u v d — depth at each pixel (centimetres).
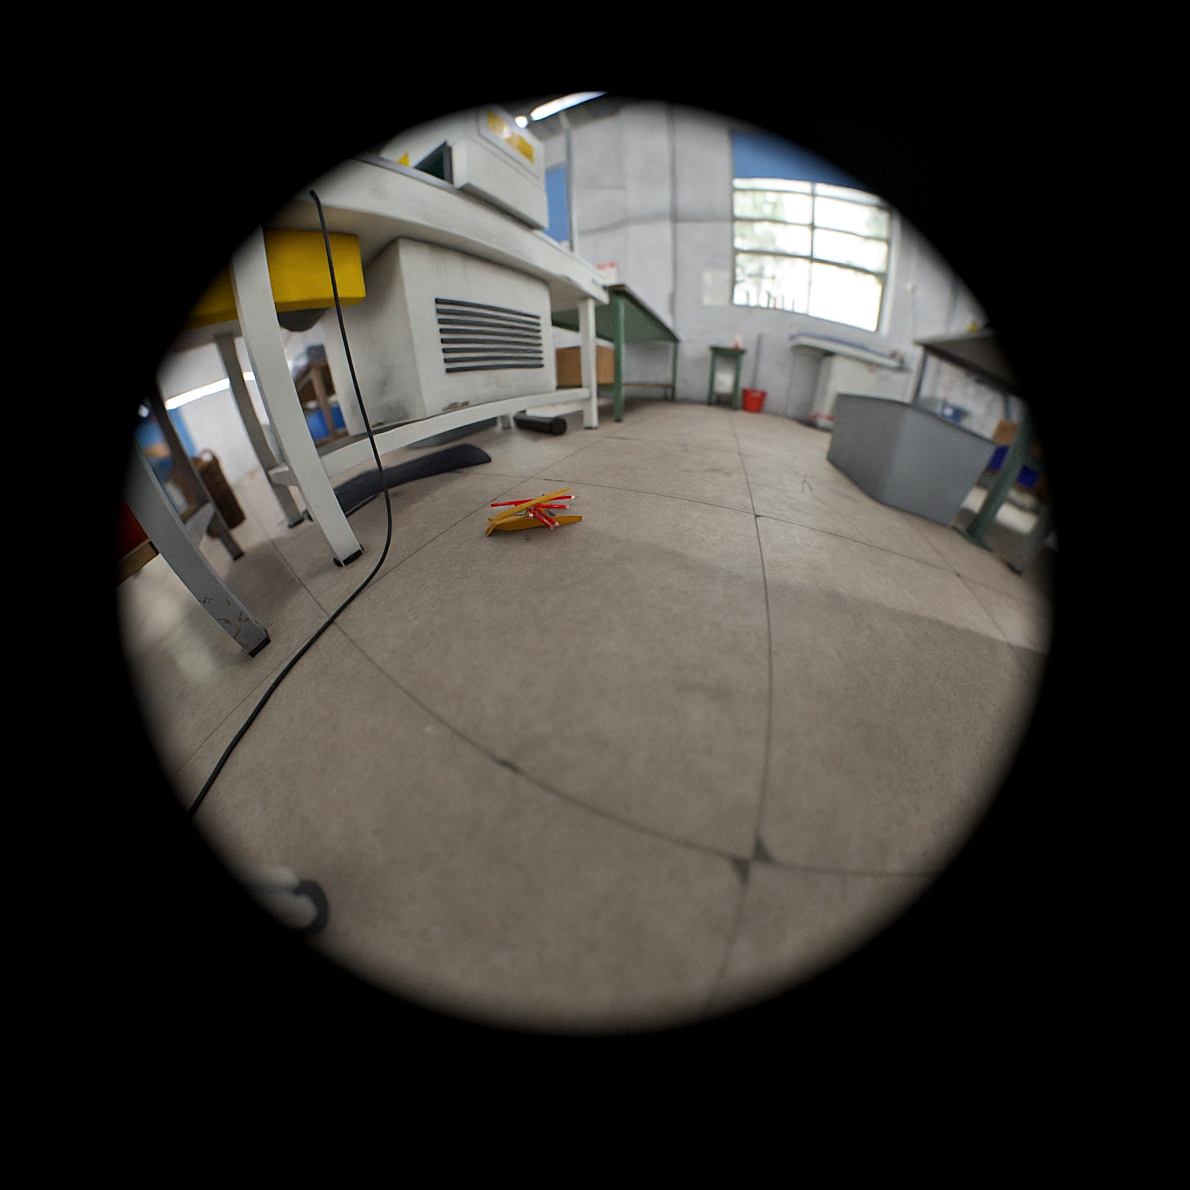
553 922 9.3
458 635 29.1
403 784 16.0
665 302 229.7
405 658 26.3
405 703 22.0
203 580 16.7
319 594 35.1
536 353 78.0
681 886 10.7
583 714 21.9
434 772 17.2
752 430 141.1
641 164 123.8
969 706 13.3
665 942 7.9
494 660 26.5
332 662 25.0
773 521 47.9
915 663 19.9
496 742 19.8
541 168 33.4
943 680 16.9
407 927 7.6
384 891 9.1
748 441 111.1
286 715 18.5
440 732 20.1
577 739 20.1
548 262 57.8
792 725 18.7
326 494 35.3
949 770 10.0
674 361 258.9
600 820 14.9
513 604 33.0
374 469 103.0
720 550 40.4
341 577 38.7
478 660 26.5
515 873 11.8
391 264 30.9
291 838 9.7
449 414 55.5
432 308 41.7
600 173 146.1
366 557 43.4
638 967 6.7
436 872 11.1
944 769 10.3
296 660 24.2
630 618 30.5
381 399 55.4
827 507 54.2
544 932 8.7
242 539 61.0
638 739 19.8
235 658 22.9
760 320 206.7
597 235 204.9
